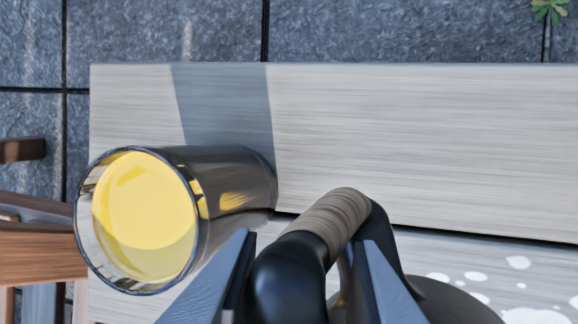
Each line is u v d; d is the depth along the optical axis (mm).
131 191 249
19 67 1103
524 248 285
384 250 144
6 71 1117
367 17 842
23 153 1037
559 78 273
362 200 135
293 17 885
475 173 291
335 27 861
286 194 331
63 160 1083
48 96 1081
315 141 322
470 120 290
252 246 103
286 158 329
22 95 1106
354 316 98
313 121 322
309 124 323
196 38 952
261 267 88
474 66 288
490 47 781
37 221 584
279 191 332
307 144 324
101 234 256
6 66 1116
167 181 241
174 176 240
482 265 292
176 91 354
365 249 106
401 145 304
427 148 299
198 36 950
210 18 940
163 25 975
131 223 250
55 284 574
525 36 764
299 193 328
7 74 1116
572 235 276
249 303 86
